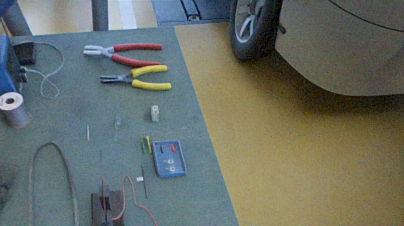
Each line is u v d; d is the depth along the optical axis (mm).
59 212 453
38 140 527
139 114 561
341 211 1355
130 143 524
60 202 462
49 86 601
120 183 481
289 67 1889
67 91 594
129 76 605
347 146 1554
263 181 1440
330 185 1428
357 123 1639
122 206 446
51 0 2308
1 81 521
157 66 613
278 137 1586
